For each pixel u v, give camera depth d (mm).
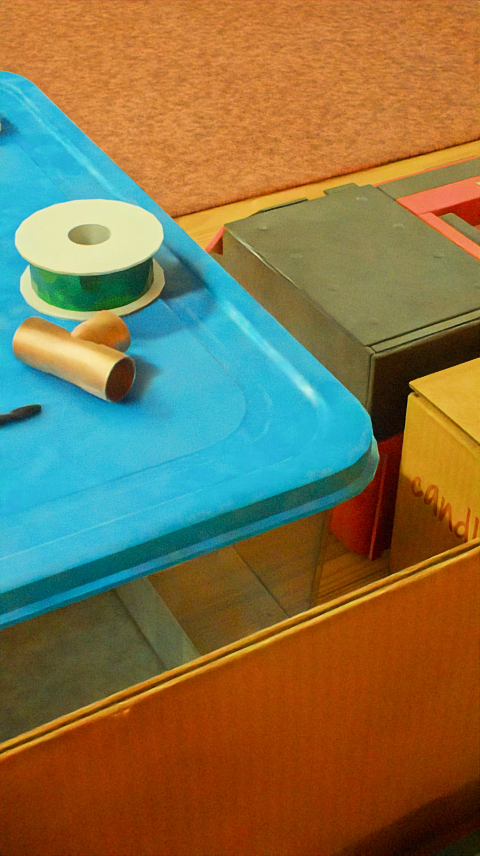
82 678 864
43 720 836
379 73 1694
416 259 922
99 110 1592
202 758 515
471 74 1694
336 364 872
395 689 563
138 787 504
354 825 606
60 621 905
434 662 568
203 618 919
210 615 921
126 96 1626
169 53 1741
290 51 1751
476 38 1785
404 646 549
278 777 550
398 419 872
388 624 535
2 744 459
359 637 529
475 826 686
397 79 1679
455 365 872
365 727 566
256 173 1461
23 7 1874
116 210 704
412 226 961
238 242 947
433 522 844
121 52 1742
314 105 1611
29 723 833
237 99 1623
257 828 562
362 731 567
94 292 667
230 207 1408
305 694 529
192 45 1765
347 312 865
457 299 880
